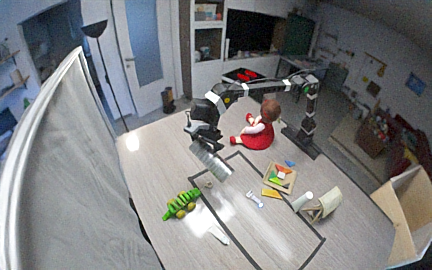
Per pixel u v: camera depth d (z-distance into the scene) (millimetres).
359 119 2909
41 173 150
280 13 2352
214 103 507
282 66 3512
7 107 847
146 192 753
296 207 669
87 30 857
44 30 1648
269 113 832
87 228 212
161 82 2447
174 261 524
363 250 466
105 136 755
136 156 914
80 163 319
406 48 1543
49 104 233
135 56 1804
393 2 666
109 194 444
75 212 201
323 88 3901
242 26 2464
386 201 704
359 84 3264
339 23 2931
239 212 707
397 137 1962
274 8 2205
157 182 802
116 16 1322
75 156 303
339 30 3051
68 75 395
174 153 951
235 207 726
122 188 671
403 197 1004
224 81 2220
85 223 215
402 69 1889
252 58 2783
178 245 579
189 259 537
